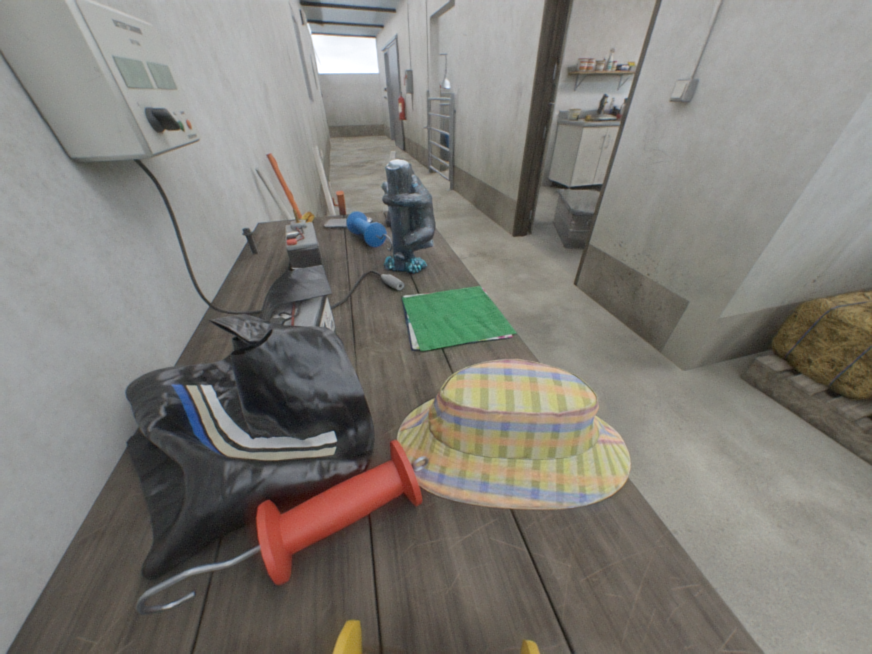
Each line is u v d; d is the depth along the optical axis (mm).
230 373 478
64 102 348
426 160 6120
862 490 1158
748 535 1047
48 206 343
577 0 3682
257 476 286
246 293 684
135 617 260
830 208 1197
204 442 362
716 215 1383
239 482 281
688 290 1560
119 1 529
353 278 733
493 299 2258
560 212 3248
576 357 1756
